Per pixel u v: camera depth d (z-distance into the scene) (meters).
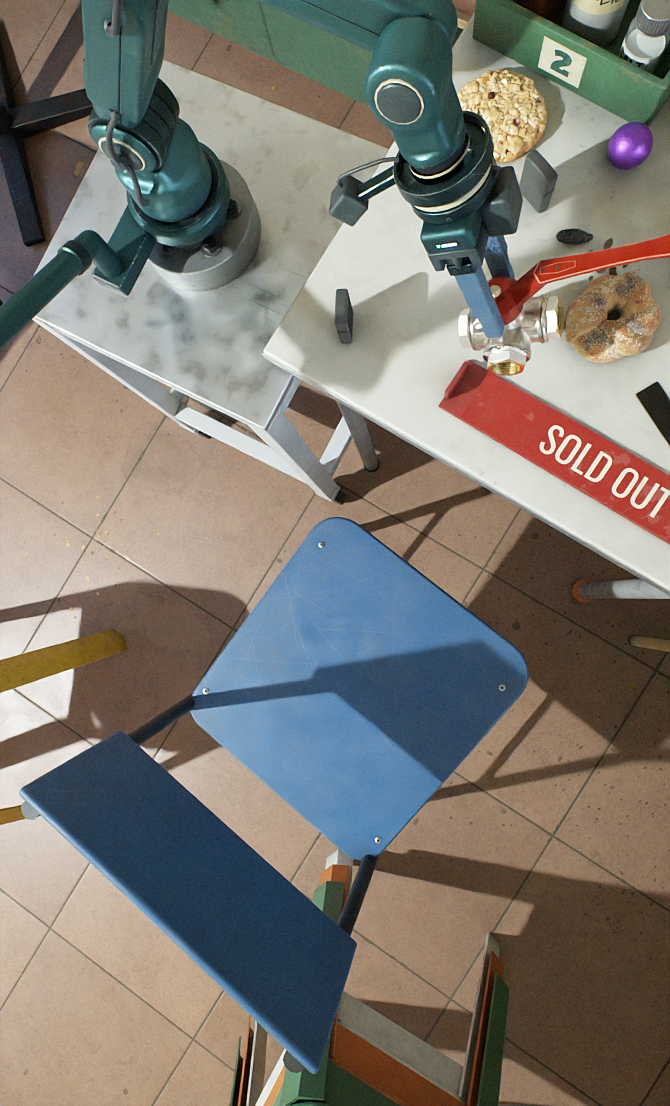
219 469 1.536
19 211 1.624
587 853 1.364
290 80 1.575
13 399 1.625
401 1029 1.038
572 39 0.669
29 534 1.595
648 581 0.690
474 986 1.378
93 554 1.567
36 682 1.567
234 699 1.034
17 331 0.638
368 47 0.430
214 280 0.812
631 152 0.678
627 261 0.530
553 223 0.720
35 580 1.585
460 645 0.989
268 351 0.757
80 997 1.500
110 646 1.484
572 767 1.379
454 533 1.447
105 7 0.454
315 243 0.817
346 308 0.689
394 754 0.992
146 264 0.848
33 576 1.586
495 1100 0.964
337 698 1.011
